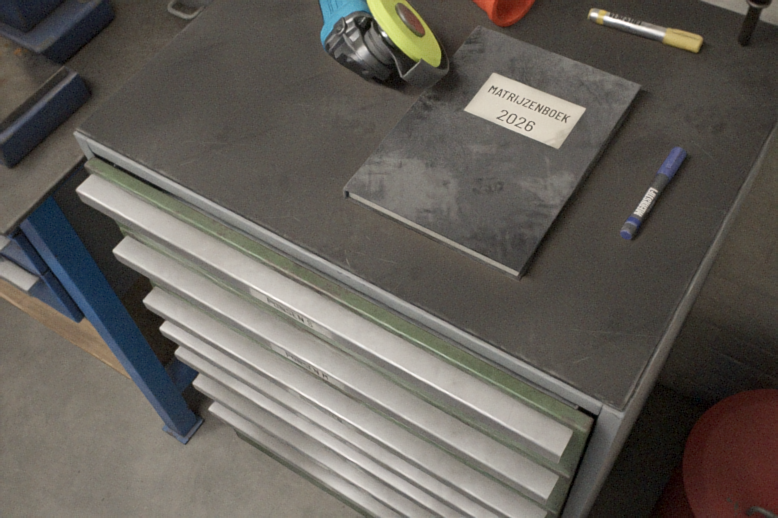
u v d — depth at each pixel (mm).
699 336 1636
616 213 890
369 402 990
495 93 970
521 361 809
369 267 872
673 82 988
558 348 807
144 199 987
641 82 992
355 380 991
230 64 1053
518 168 908
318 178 942
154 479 1809
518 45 1012
